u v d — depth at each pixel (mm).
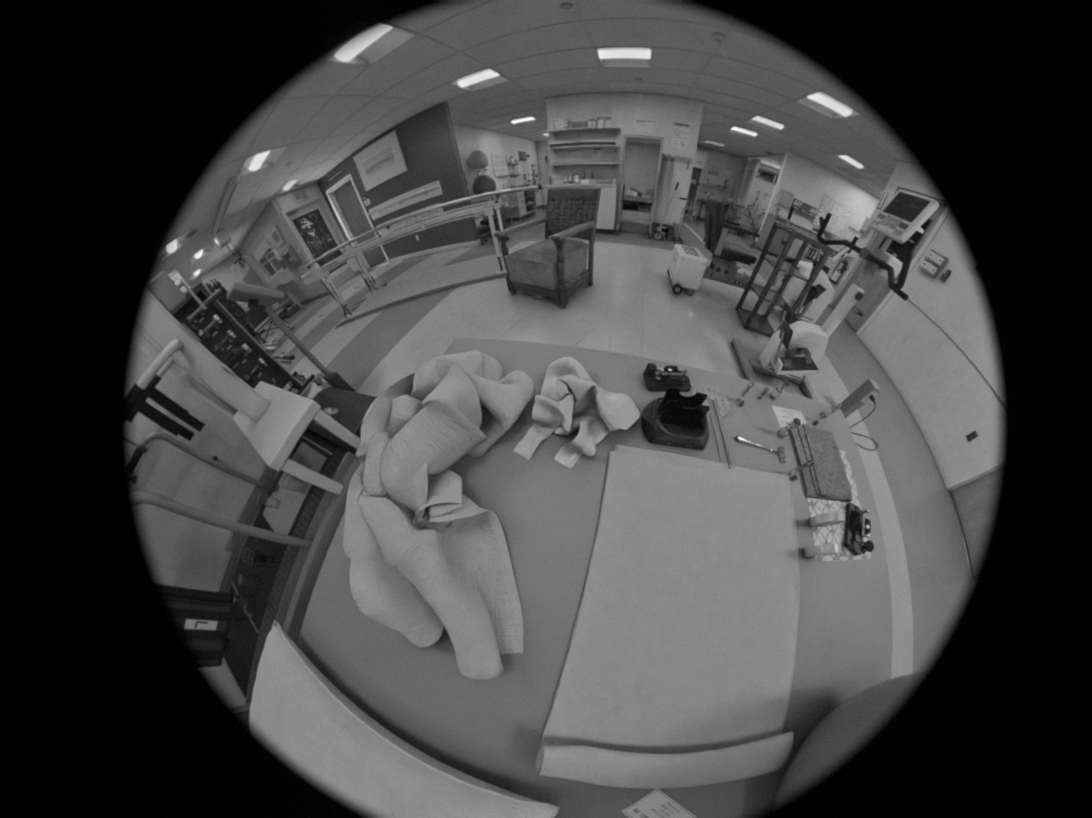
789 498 358
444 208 2794
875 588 201
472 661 203
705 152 3652
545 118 2630
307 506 686
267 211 1490
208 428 494
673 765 112
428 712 187
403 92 812
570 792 111
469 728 179
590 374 579
